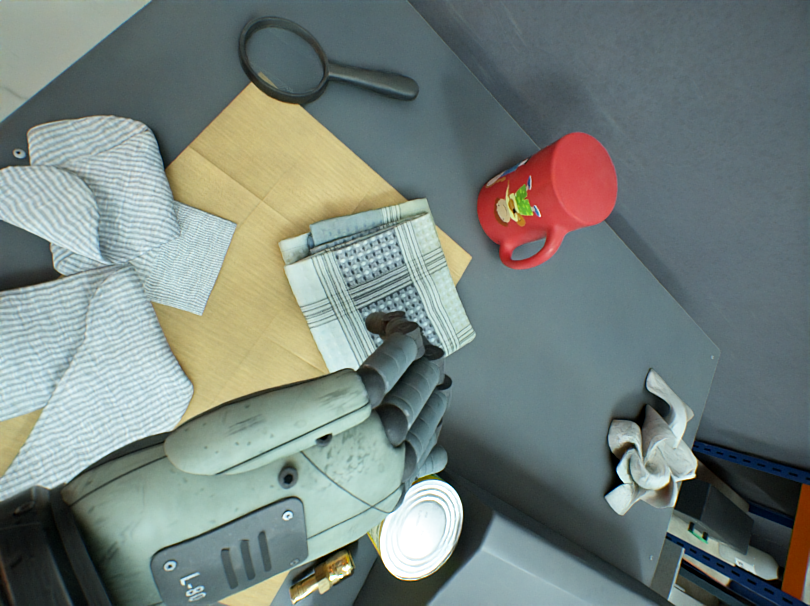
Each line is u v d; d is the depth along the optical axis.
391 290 0.360
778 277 0.577
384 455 0.123
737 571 1.069
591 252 0.520
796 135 0.408
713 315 0.734
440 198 0.415
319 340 0.319
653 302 0.576
